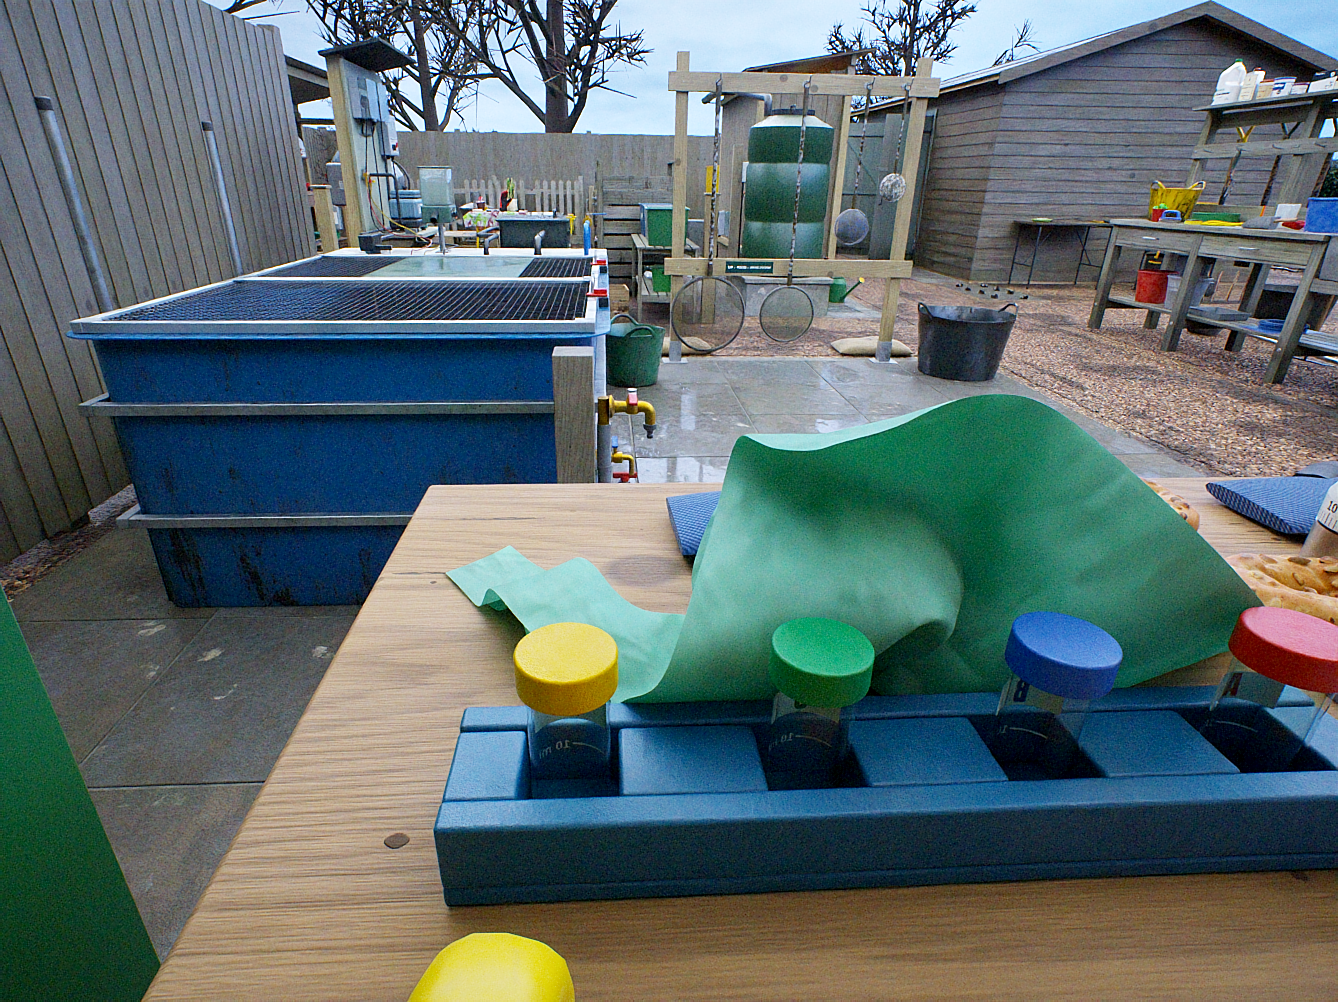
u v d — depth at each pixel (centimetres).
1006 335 426.8
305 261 290.1
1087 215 844.5
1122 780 23.2
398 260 302.0
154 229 282.5
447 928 21.9
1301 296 421.8
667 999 20.1
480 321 171.3
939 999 20.2
